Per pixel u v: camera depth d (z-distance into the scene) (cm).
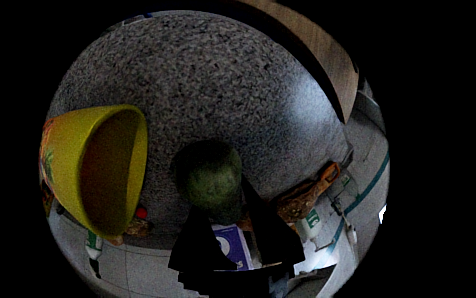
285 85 6.0
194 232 9.3
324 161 18.4
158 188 12.5
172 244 31.4
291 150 12.2
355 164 50.6
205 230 10.5
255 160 12.1
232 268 9.4
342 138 13.2
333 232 38.7
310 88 5.8
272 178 16.3
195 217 10.6
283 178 17.5
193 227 9.6
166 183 12.1
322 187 25.4
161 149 8.7
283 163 13.9
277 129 9.4
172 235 34.2
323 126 9.7
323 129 10.2
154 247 28.1
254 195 6.6
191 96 6.2
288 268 5.3
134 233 17.8
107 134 5.8
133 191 7.4
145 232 20.2
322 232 41.2
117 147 6.8
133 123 5.7
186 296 16.5
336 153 17.9
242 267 18.3
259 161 12.4
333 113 7.9
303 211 19.1
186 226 9.3
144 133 6.9
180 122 7.4
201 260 7.6
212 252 9.2
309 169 18.4
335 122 9.2
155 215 18.9
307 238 28.5
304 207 18.9
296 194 21.6
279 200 22.9
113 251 19.6
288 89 6.2
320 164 18.7
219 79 5.6
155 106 6.0
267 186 18.0
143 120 5.6
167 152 9.1
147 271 20.5
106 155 6.5
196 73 5.0
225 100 6.8
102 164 6.3
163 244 30.3
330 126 9.8
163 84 5.1
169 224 24.4
